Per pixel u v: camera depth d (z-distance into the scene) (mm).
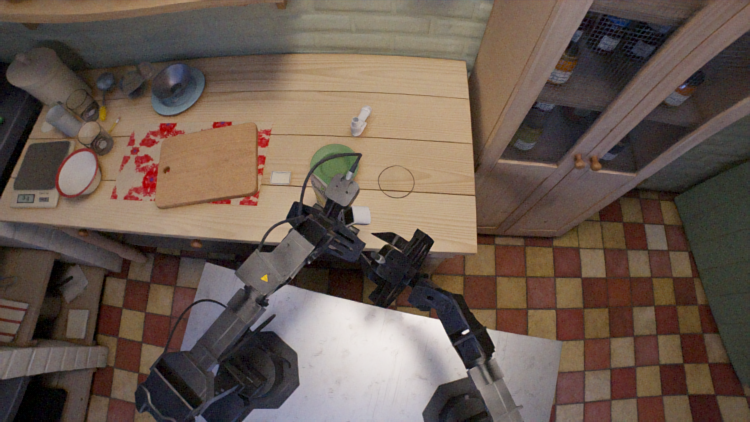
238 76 1070
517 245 1742
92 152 918
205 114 1025
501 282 1680
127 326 1594
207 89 1056
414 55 1094
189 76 1003
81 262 1499
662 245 1731
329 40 1048
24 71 869
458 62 1084
